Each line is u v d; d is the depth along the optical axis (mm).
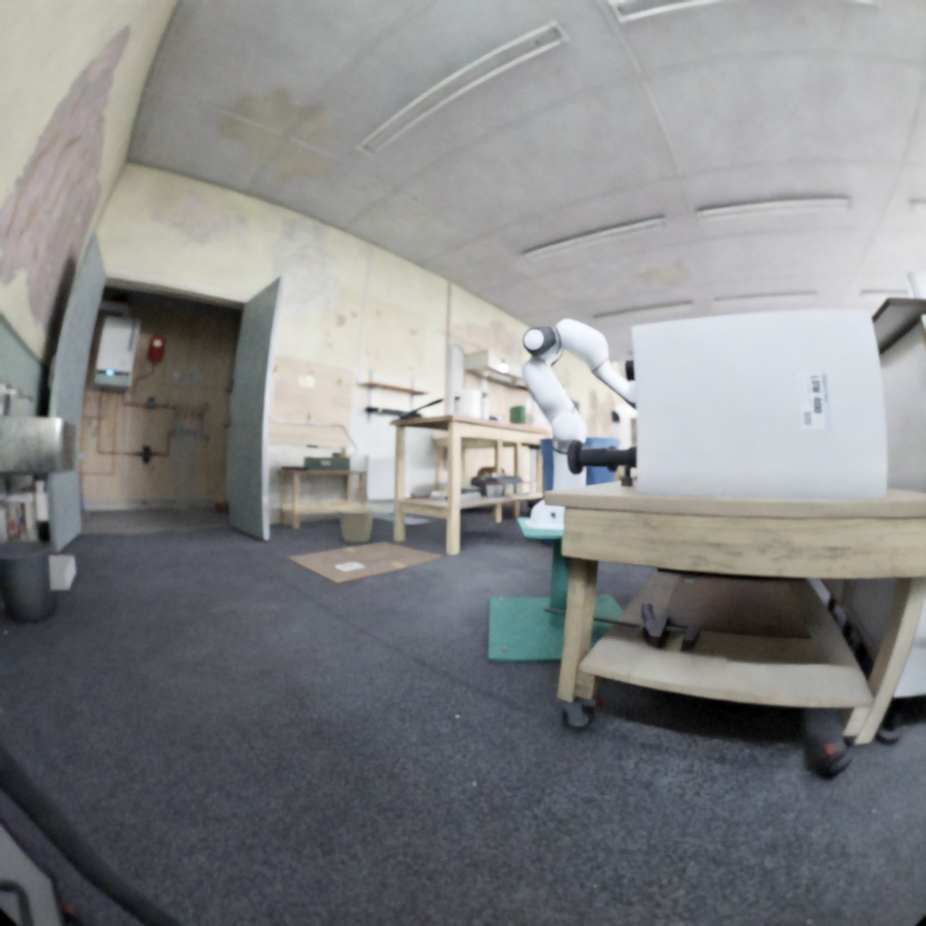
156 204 1930
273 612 1217
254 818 328
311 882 233
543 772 520
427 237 3812
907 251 1681
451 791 476
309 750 543
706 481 512
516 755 577
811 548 359
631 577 1743
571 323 1189
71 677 448
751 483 463
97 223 1541
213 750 459
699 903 150
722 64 1030
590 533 593
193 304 3337
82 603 828
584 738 612
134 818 207
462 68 1534
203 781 367
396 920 193
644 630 711
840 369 359
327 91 1620
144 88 955
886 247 1874
